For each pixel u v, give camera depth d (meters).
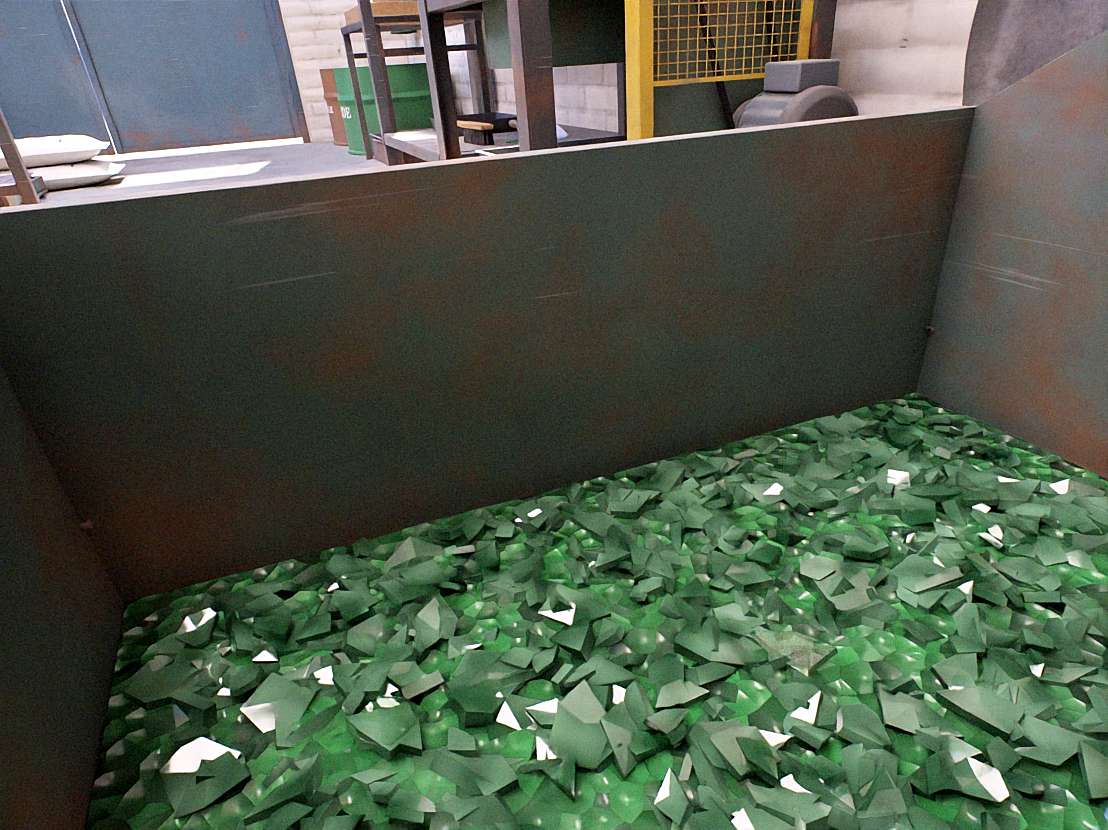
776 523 0.454
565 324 0.454
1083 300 0.467
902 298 0.558
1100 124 0.432
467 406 0.454
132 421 0.381
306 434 0.421
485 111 3.014
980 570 0.400
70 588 0.354
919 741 0.310
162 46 4.140
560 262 0.434
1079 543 0.420
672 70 1.227
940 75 1.255
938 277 0.563
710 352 0.509
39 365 0.352
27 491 0.335
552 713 0.330
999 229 0.508
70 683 0.324
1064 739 0.302
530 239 0.420
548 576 0.424
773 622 0.381
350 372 0.415
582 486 0.510
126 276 0.349
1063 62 0.442
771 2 1.213
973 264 0.534
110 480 0.390
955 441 0.529
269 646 0.380
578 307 0.452
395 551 0.455
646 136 1.209
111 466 0.387
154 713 0.338
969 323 0.550
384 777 0.308
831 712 0.326
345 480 0.445
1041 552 0.418
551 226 0.421
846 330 0.551
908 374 0.601
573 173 0.412
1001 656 0.344
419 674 0.357
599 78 2.379
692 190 0.446
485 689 0.346
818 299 0.526
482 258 0.414
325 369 0.408
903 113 0.488
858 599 0.390
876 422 0.557
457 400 0.449
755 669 0.348
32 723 0.281
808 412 0.575
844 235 0.508
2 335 0.341
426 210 0.390
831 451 0.525
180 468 0.402
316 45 4.388
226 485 0.417
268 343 0.390
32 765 0.272
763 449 0.538
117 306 0.354
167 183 3.225
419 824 0.291
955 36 1.212
